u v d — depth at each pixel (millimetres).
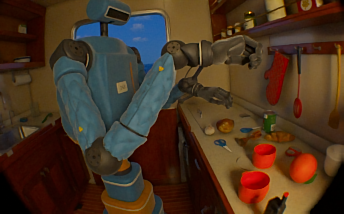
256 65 380
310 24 462
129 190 703
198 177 905
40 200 680
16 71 1203
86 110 366
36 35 1354
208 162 560
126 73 711
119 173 728
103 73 569
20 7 919
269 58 886
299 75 590
